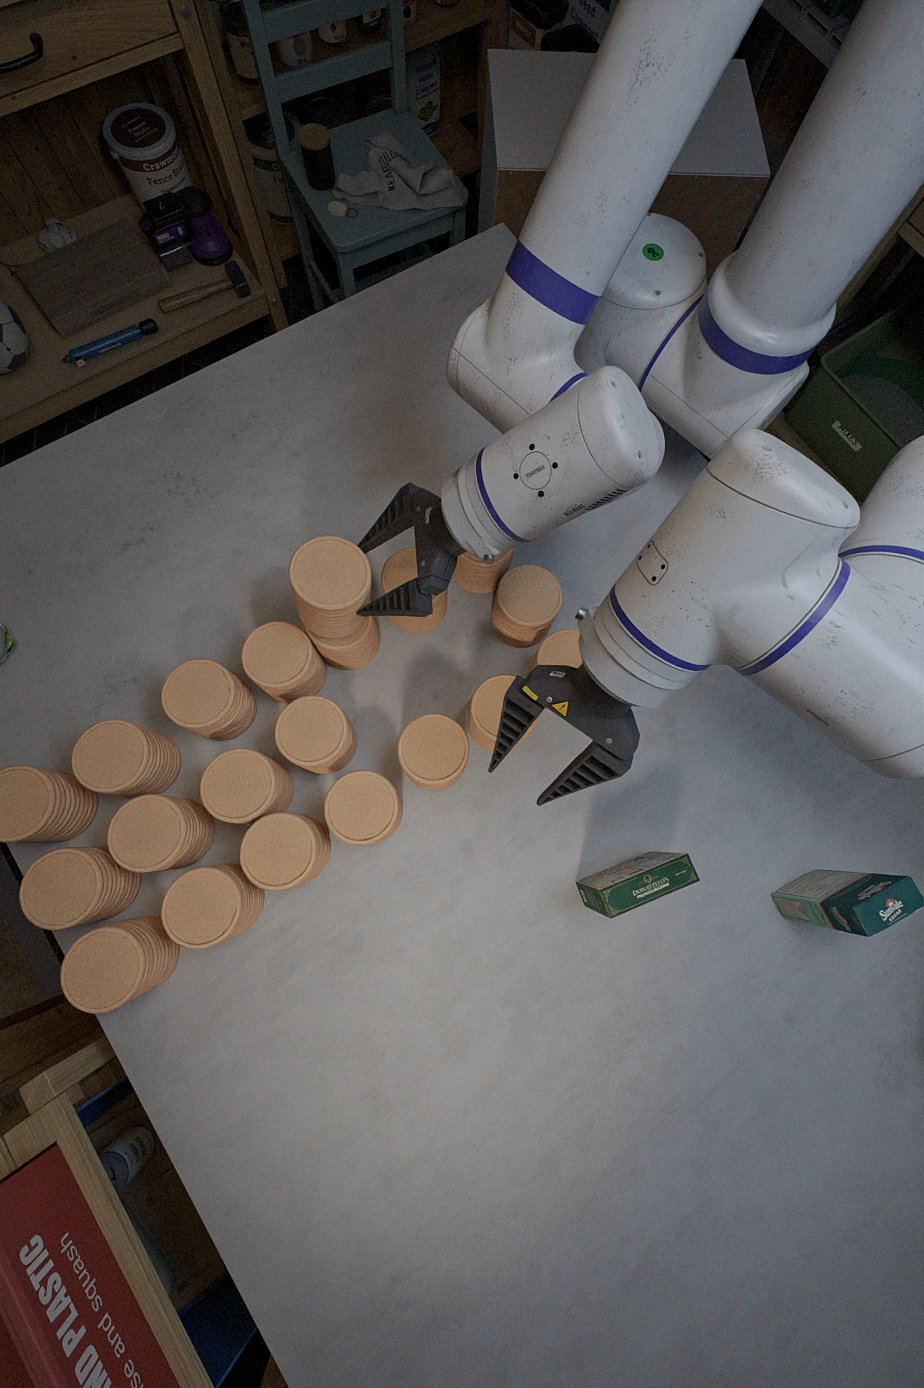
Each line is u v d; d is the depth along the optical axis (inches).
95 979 26.67
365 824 29.01
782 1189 29.74
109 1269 25.92
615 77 16.98
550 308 21.07
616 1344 27.79
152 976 27.90
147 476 37.04
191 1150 28.62
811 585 13.95
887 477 16.91
